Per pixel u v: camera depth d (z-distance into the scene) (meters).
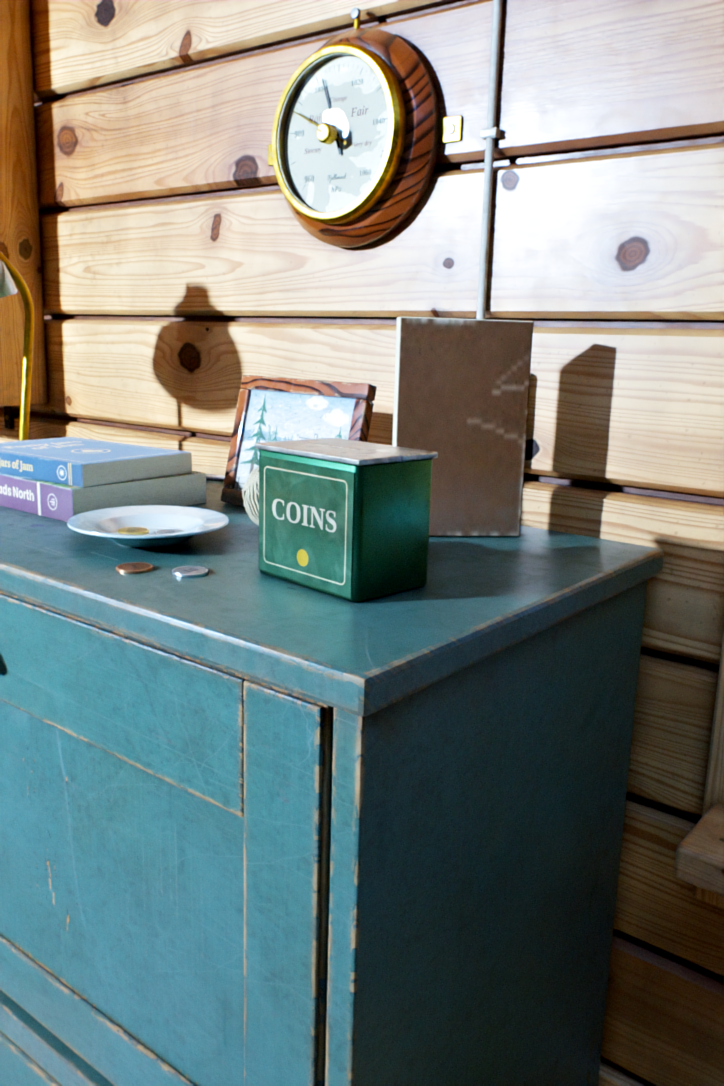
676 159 0.709
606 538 0.793
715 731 0.744
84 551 0.671
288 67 0.932
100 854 0.630
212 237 1.038
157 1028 0.618
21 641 0.645
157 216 1.090
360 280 0.916
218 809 0.540
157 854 0.587
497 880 0.614
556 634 0.628
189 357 1.093
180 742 0.547
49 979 0.695
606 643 0.704
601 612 0.686
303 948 0.506
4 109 1.171
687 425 0.734
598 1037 0.838
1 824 0.714
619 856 0.806
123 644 0.568
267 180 0.979
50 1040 0.730
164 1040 0.615
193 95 1.022
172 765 0.556
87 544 0.693
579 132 0.753
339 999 0.500
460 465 0.746
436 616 0.537
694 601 0.753
